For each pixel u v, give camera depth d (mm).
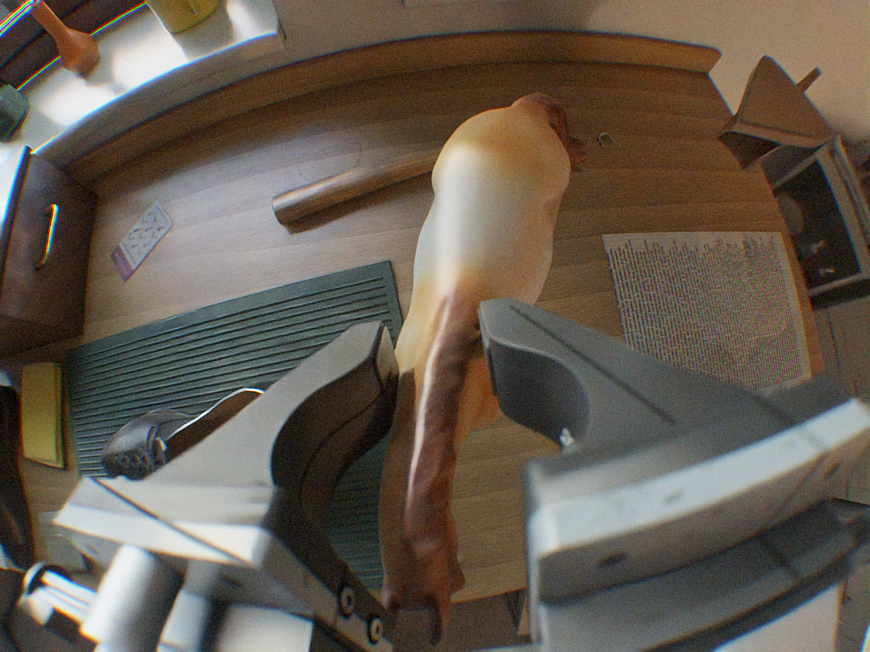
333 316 336
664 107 382
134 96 281
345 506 308
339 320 335
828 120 488
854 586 443
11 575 606
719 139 319
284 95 375
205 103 343
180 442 309
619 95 384
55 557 279
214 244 354
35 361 334
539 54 378
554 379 68
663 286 340
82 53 261
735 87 439
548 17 332
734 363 326
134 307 344
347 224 354
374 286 340
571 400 64
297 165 367
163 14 255
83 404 322
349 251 350
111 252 356
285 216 337
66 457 314
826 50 294
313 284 341
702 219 354
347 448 81
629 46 360
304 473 67
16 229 235
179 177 370
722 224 354
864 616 369
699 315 335
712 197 360
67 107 281
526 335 76
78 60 263
